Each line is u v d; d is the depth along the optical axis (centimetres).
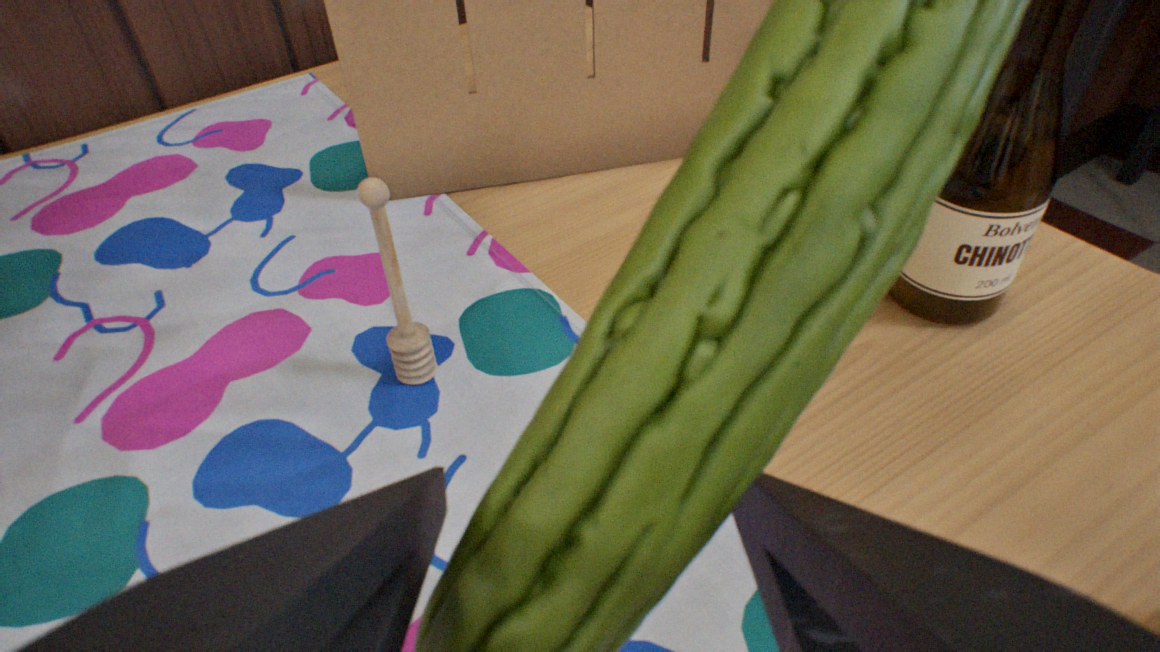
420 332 36.7
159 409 37.3
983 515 31.4
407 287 43.4
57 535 32.4
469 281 43.5
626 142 50.7
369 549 10.6
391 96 45.3
